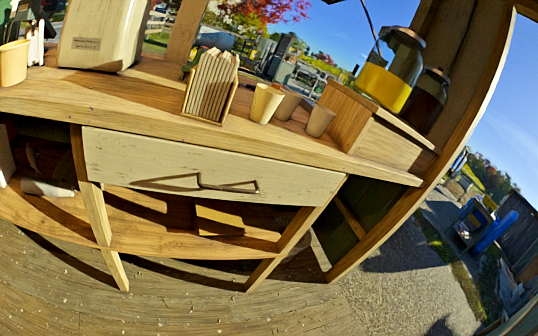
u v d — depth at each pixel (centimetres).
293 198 51.2
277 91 44.1
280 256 74.7
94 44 28.9
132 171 33.1
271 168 42.8
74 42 25.9
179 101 37.3
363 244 103.3
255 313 87.3
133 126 28.5
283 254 74.7
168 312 69.9
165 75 47.5
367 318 102.4
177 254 57.0
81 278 57.7
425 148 64.8
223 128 35.2
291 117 58.1
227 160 38.3
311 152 43.6
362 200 118.3
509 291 184.8
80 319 42.8
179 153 34.2
